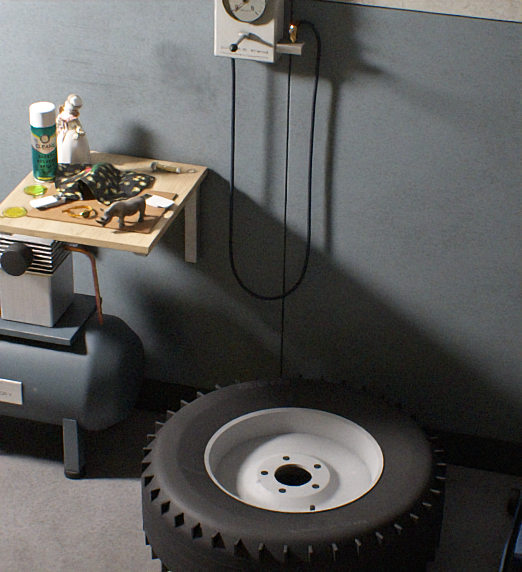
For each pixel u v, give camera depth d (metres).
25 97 4.051
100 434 4.304
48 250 3.900
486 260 3.911
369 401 3.977
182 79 3.906
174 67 3.896
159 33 3.864
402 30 3.691
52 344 4.015
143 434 4.308
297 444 3.953
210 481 3.711
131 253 4.186
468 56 3.677
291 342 4.180
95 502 4.047
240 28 3.721
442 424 4.171
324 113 3.844
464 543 3.931
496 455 4.161
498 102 3.710
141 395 4.386
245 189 4.002
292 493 3.757
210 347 4.258
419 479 3.700
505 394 4.076
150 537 3.742
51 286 3.955
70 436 4.072
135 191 3.852
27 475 4.140
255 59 3.748
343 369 4.175
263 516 3.587
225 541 3.533
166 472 3.707
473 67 3.686
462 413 4.138
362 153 3.867
